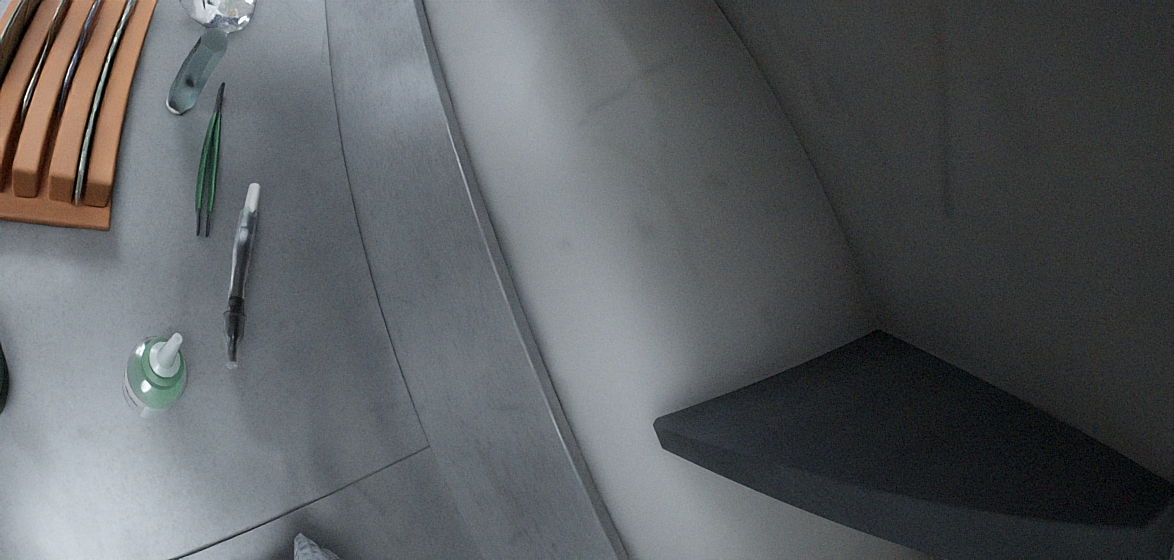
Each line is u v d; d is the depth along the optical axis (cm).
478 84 31.4
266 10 26.4
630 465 27.3
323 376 23.1
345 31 32.9
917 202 11.4
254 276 20.8
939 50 6.7
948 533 6.2
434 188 28.4
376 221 30.4
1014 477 5.5
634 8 27.1
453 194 27.8
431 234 28.4
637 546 27.1
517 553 26.4
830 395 16.4
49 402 7.0
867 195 16.0
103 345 10.7
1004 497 5.2
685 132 26.1
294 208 25.4
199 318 16.5
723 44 25.2
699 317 25.9
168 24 16.7
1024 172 5.5
